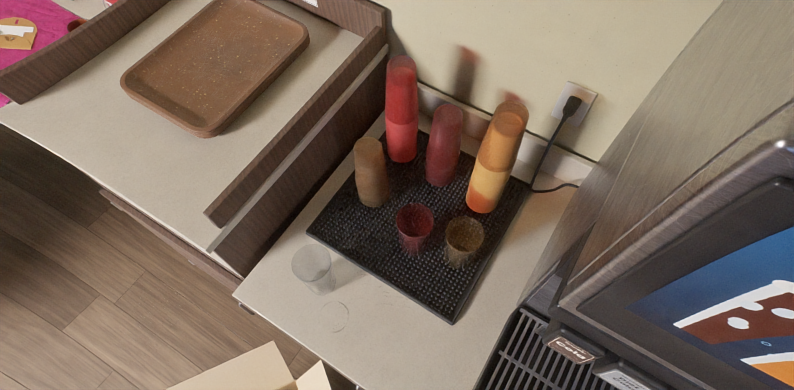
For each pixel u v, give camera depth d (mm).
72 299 1979
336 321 1020
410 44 1143
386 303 1037
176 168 1000
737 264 299
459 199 1158
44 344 1897
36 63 1065
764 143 237
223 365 1413
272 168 982
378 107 1325
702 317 369
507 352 977
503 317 1019
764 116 257
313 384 1438
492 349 976
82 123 1060
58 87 1109
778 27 343
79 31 1103
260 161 931
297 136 1007
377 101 1297
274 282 1066
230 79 1086
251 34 1156
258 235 1075
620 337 500
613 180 630
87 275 2027
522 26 916
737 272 305
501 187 1025
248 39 1148
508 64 1014
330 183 1191
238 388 1459
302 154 1066
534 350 921
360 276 1069
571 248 656
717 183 266
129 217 2158
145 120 1063
